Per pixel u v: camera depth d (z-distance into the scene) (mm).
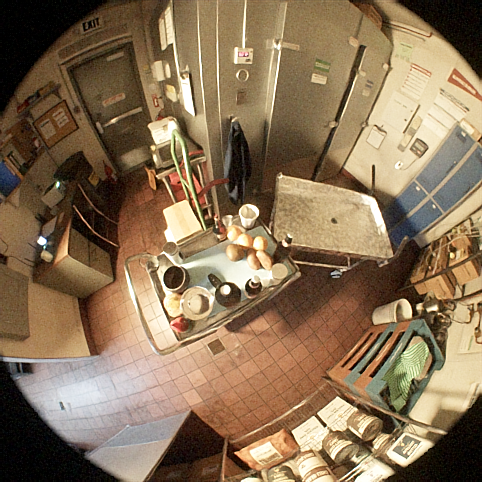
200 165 1241
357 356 949
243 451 565
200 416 858
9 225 424
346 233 1075
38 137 733
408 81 811
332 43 562
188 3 231
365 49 624
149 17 565
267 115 1017
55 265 735
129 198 2028
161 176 1073
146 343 1163
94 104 1168
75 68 565
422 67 539
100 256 1303
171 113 1605
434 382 407
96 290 1297
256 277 438
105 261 1366
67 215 957
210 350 1211
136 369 1007
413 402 403
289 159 1530
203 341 1247
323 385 1051
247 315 1398
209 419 850
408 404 422
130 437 435
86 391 696
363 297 1504
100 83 997
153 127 1188
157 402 868
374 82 1020
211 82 652
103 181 2101
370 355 838
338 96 1064
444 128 781
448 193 924
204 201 1685
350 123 1506
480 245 585
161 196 2058
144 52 980
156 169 1081
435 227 1420
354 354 1092
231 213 1861
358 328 1332
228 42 472
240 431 800
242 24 393
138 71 1167
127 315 1267
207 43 439
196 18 298
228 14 319
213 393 1001
